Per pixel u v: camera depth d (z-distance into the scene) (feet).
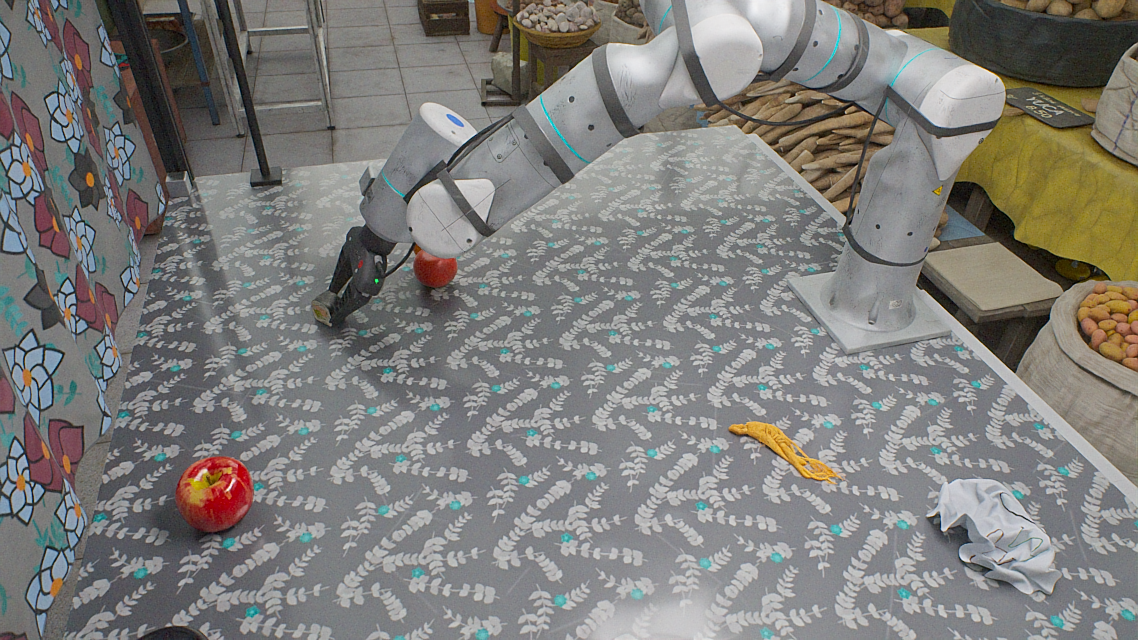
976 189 8.388
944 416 3.653
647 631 2.730
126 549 2.904
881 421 3.609
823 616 2.804
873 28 3.336
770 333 4.097
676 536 3.053
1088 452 3.520
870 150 7.642
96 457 6.971
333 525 3.027
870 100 3.599
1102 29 7.540
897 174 3.605
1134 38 7.684
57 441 3.051
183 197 4.955
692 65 2.767
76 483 6.734
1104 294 5.922
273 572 2.853
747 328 4.123
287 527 3.011
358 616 2.729
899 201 3.667
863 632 2.761
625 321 4.127
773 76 3.253
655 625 2.749
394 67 14.792
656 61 2.835
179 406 3.499
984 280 7.163
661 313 4.196
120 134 4.359
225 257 4.444
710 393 3.712
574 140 2.966
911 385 3.817
